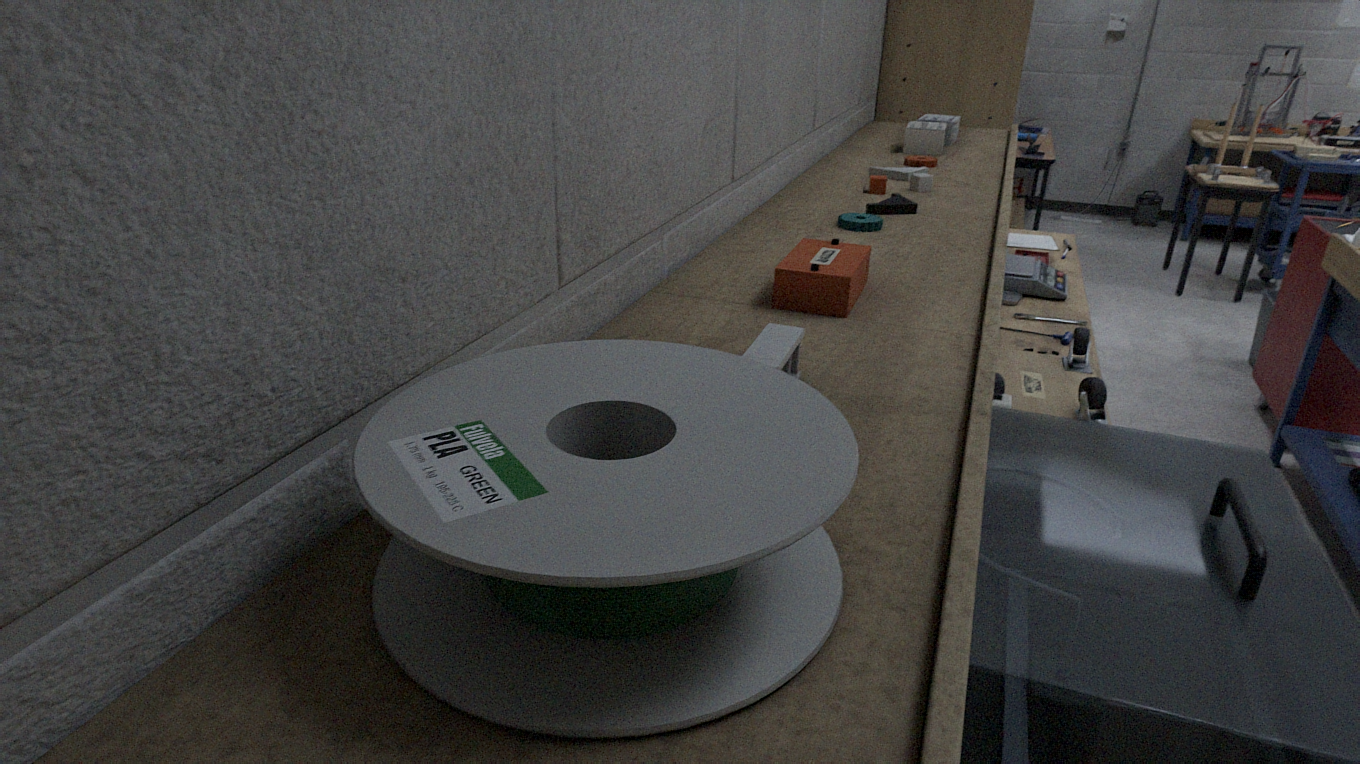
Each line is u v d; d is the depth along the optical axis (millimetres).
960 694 300
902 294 738
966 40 1704
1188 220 7119
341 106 367
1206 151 6894
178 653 326
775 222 959
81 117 266
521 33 490
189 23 295
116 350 289
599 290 646
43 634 283
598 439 386
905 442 494
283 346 358
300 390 371
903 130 1638
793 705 309
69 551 285
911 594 368
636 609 327
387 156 400
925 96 1767
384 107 392
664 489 313
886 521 419
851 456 338
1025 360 2307
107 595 302
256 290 340
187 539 331
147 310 297
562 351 429
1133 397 4326
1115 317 5413
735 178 932
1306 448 3440
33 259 259
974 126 1757
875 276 784
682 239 803
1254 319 5438
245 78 319
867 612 357
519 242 525
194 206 308
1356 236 3294
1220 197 5537
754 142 980
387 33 386
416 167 421
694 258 823
